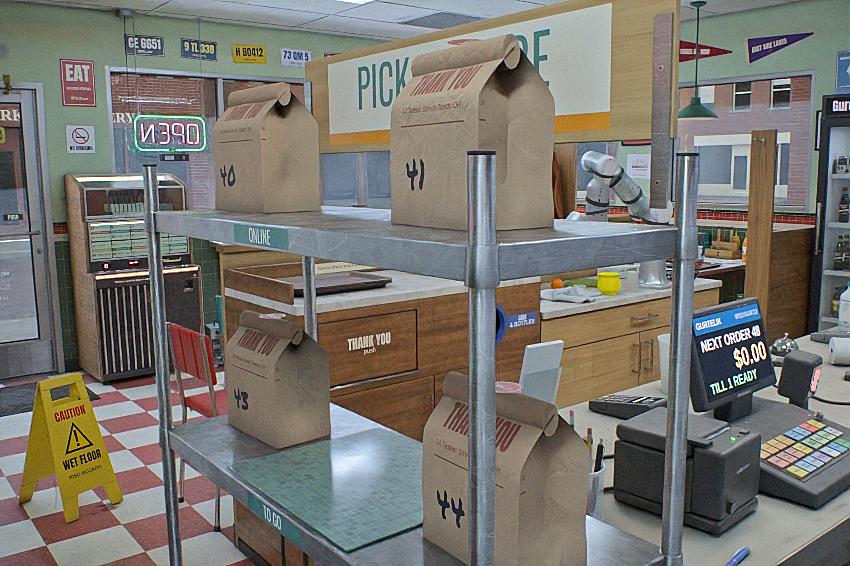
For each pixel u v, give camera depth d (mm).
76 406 3423
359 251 837
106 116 5770
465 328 2906
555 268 749
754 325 1586
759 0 5576
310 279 1568
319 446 1308
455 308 2864
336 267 3155
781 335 5080
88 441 3431
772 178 4800
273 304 2572
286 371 1311
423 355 2793
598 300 3437
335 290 2695
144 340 5549
